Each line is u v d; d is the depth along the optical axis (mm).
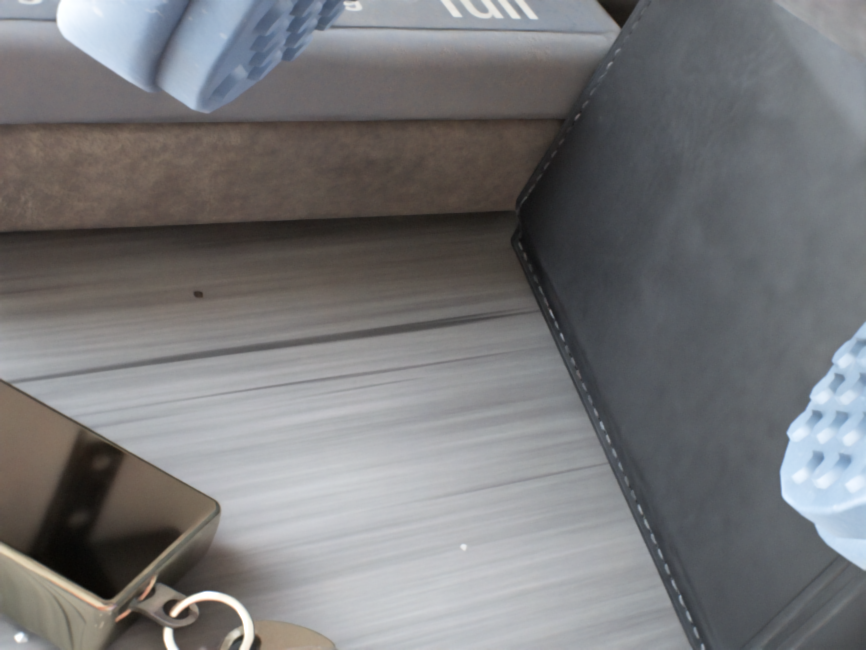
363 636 238
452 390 283
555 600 255
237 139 271
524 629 249
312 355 278
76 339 263
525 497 269
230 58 96
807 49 235
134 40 96
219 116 263
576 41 287
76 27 99
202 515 227
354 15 269
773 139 240
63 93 246
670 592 262
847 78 228
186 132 266
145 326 270
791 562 230
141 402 258
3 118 246
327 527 251
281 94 264
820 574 225
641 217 270
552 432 283
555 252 295
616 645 252
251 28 94
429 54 271
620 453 278
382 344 286
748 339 242
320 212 294
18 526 215
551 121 303
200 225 293
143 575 215
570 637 251
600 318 280
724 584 243
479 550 258
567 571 260
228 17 92
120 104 252
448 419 277
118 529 220
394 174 293
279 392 269
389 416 273
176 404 260
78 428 232
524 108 291
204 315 277
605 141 282
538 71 284
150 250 284
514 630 248
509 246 318
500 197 311
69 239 280
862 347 122
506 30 281
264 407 265
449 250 311
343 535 251
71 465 226
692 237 257
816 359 228
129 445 250
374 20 269
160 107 256
